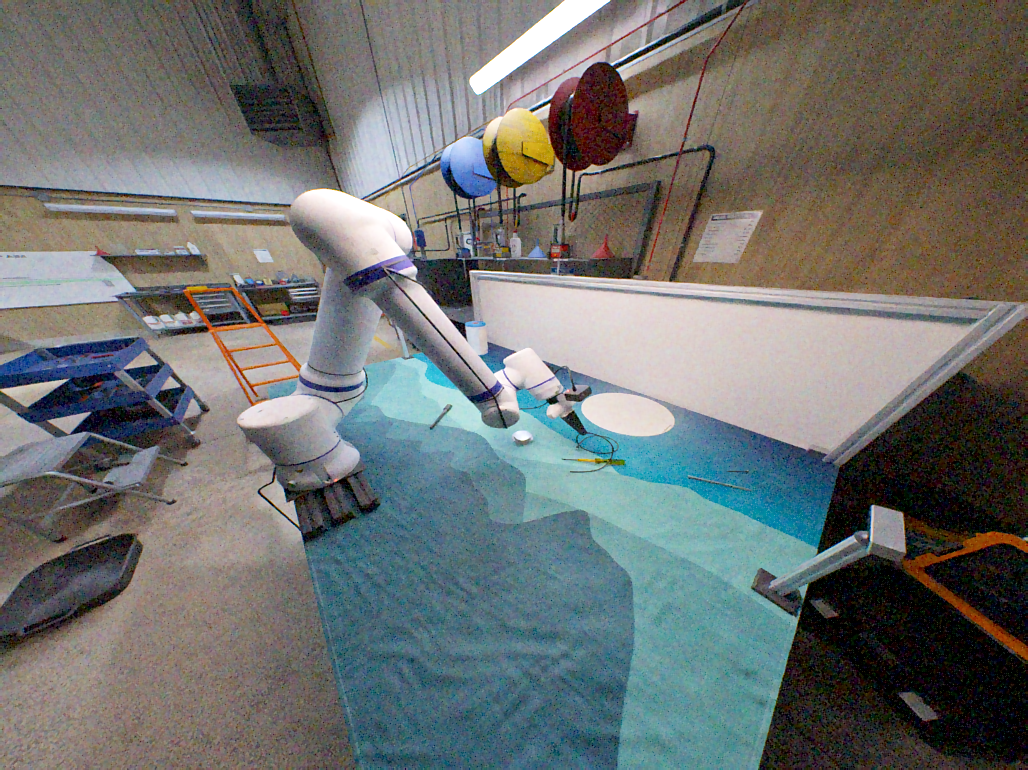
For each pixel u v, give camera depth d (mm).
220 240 4840
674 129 1373
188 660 933
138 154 3983
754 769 348
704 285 874
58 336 4347
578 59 1564
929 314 597
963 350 591
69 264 4067
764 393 916
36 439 2091
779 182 1192
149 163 4070
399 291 491
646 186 1495
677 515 683
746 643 459
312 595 1106
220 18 3829
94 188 3914
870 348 705
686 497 732
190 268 4798
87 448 1709
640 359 1193
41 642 982
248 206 4808
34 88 3361
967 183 896
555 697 406
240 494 1581
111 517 1452
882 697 834
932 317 618
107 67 3552
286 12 3931
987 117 833
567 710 395
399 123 3054
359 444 955
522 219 2334
